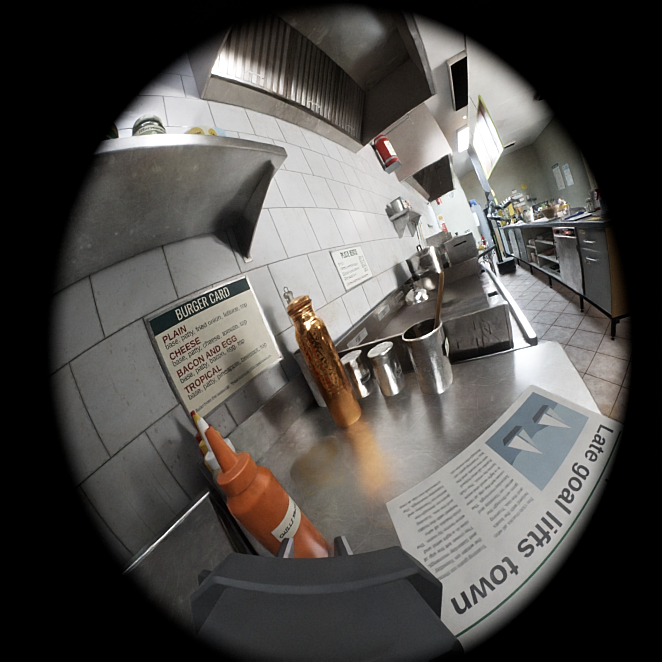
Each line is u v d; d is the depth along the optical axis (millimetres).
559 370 199
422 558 129
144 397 297
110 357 248
